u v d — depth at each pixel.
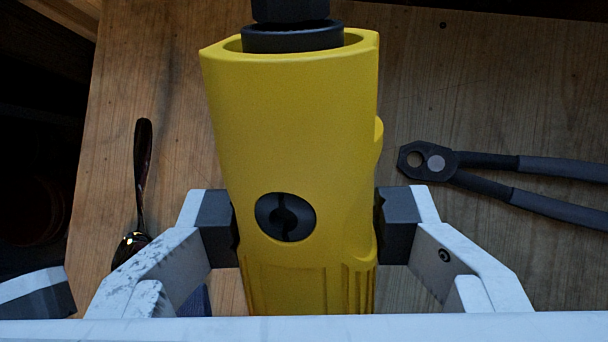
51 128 1.371
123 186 0.452
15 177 1.175
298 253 0.082
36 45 1.037
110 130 0.455
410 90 0.415
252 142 0.071
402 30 0.417
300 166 0.071
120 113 0.454
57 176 1.399
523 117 0.401
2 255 1.419
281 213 0.082
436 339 0.062
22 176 1.184
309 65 0.062
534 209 0.381
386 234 0.098
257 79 0.064
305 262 0.083
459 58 0.410
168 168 0.446
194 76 0.444
